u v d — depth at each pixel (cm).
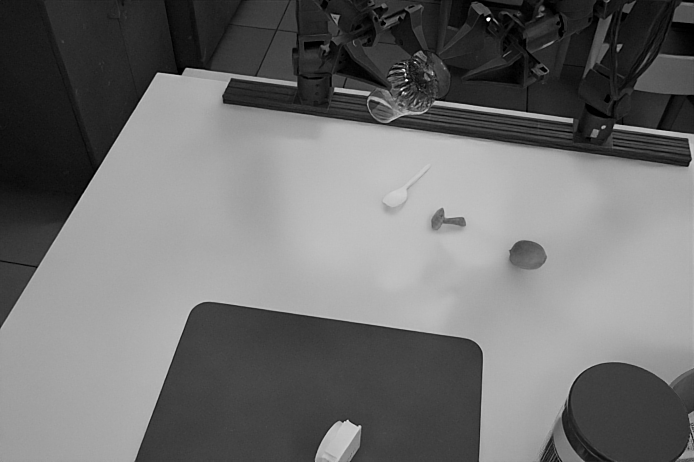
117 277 112.4
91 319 107.1
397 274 113.3
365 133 135.6
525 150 132.9
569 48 278.5
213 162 129.9
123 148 132.2
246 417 96.4
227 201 123.5
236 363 101.9
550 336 105.9
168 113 138.9
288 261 114.9
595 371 70.1
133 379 100.5
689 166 130.5
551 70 205.4
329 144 133.5
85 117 190.4
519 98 257.5
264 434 94.8
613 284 112.5
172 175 127.6
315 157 131.1
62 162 203.4
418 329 106.5
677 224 121.0
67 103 185.5
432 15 293.0
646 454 64.5
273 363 102.0
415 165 130.0
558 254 116.4
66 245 116.6
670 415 67.0
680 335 106.3
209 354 102.9
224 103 141.1
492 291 111.3
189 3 233.3
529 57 93.9
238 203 123.2
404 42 98.2
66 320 106.9
